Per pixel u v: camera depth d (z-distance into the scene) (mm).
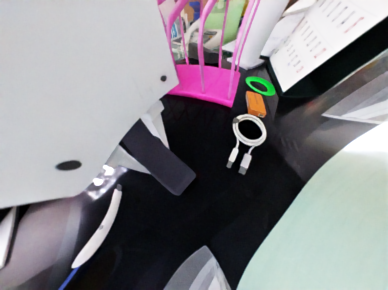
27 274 141
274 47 337
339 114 185
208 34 442
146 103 75
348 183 142
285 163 157
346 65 193
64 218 161
